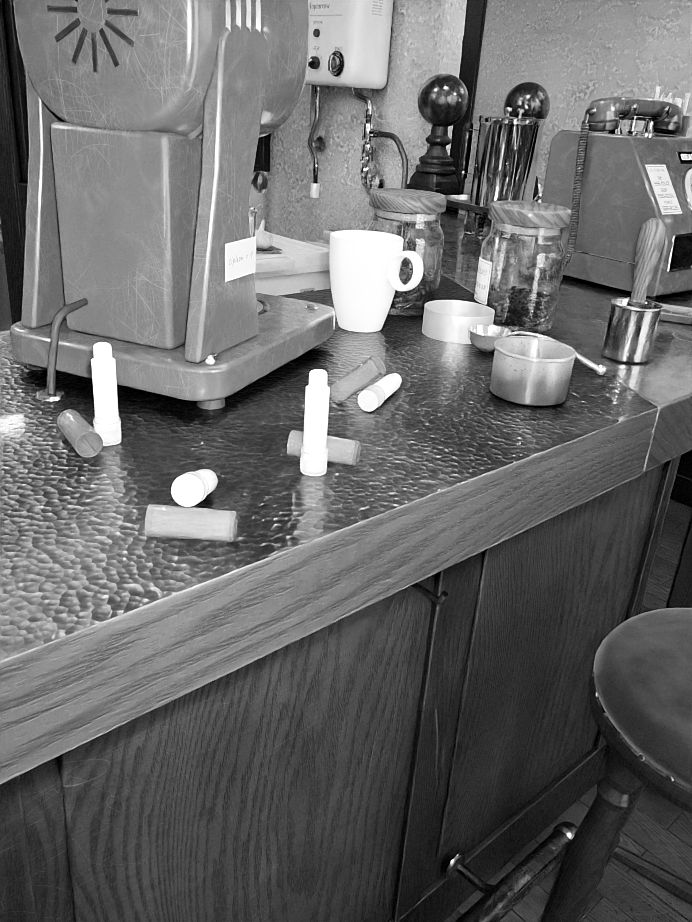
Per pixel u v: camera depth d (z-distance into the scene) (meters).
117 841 0.771
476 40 3.110
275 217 2.695
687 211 1.168
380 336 0.900
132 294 0.660
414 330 0.933
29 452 0.566
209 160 0.607
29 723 0.388
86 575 0.432
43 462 0.553
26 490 0.515
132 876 0.803
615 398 0.758
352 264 0.865
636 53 2.681
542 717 1.373
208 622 0.446
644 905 1.431
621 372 0.835
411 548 0.554
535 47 2.945
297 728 0.904
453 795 1.242
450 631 1.051
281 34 0.655
